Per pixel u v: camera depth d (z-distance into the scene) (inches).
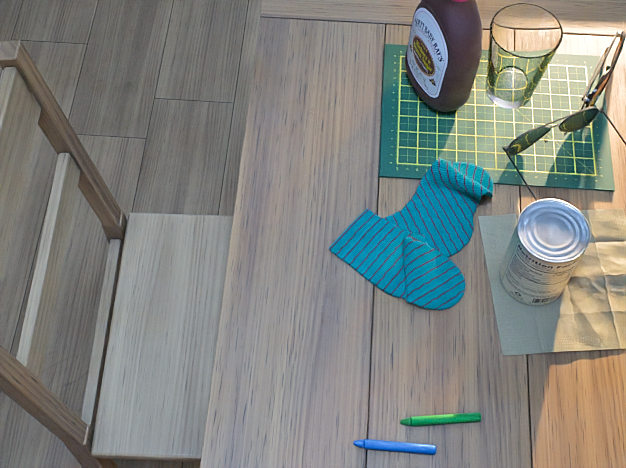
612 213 45.45
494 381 41.21
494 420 40.32
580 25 51.51
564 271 40.03
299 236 44.83
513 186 46.27
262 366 41.53
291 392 40.93
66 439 49.75
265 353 41.84
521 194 46.04
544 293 41.75
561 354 41.85
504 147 45.62
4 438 69.97
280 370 41.44
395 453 39.60
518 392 40.96
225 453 39.58
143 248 57.46
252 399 40.77
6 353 41.74
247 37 89.52
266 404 40.65
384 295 43.28
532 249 39.45
